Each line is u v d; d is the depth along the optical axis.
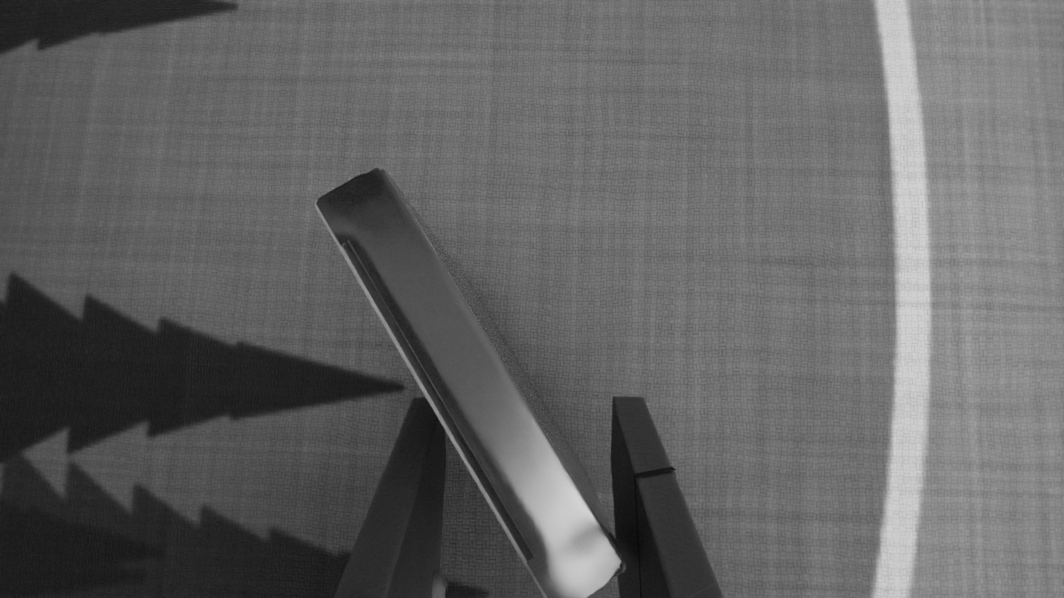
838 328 0.175
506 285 0.180
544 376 0.176
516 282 0.180
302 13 0.192
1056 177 0.179
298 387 0.178
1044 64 0.183
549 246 0.181
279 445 0.176
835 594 0.166
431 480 0.090
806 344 0.175
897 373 0.173
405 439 0.091
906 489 0.169
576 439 0.174
